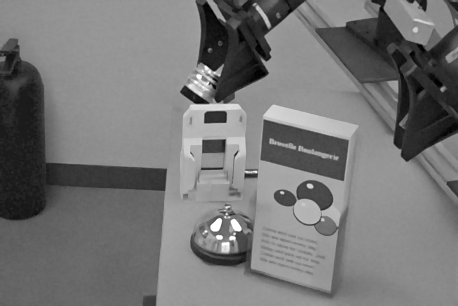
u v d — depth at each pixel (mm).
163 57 3214
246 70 1628
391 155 1730
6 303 2919
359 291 1440
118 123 3312
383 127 1802
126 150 3355
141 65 3226
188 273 1451
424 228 1568
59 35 3181
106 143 3343
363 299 1426
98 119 3306
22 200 3200
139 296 2977
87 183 3396
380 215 1589
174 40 3190
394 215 1591
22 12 3148
